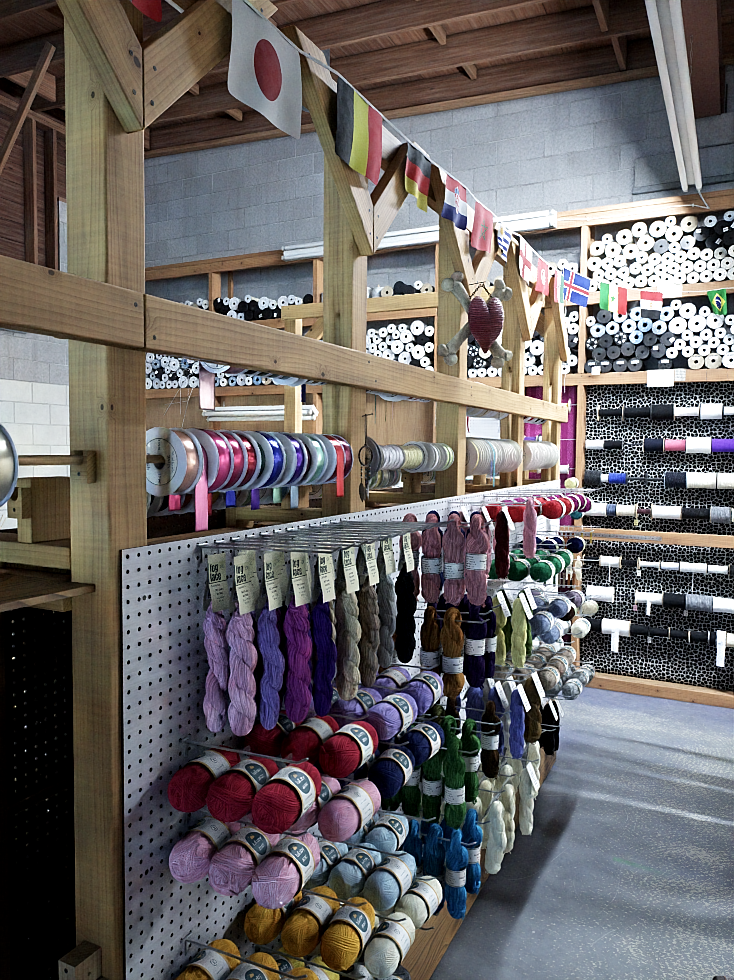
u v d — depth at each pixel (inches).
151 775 50.53
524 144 244.16
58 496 51.73
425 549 77.99
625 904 116.58
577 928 110.62
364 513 78.52
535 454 141.16
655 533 212.74
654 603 215.03
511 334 134.16
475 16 200.49
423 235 238.57
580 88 234.89
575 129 236.62
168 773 52.08
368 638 64.08
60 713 63.64
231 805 47.97
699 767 167.36
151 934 51.05
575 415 226.47
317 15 220.24
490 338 100.08
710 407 205.34
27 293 39.02
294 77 59.98
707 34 175.26
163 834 51.82
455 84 251.13
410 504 89.67
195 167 305.31
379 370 77.74
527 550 106.02
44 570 54.58
